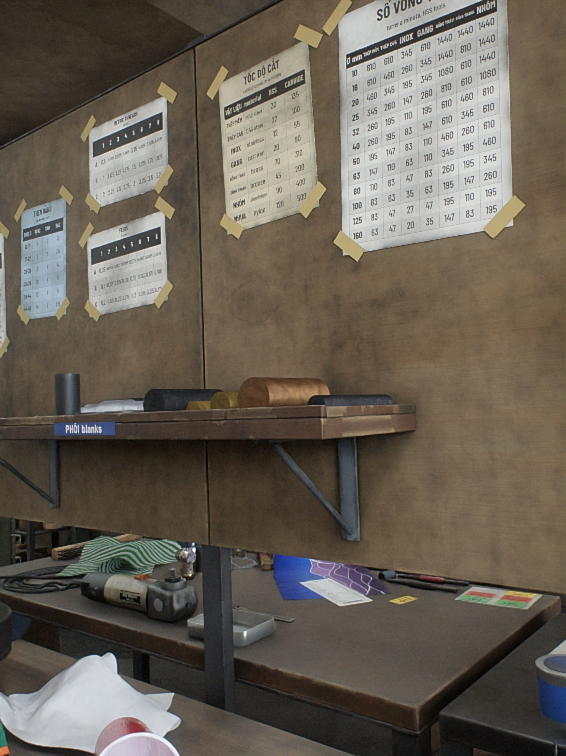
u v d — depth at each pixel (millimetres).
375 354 791
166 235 1027
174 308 1013
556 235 663
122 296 1091
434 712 831
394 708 818
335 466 824
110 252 1113
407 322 765
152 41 4127
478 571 708
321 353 840
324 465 834
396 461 771
